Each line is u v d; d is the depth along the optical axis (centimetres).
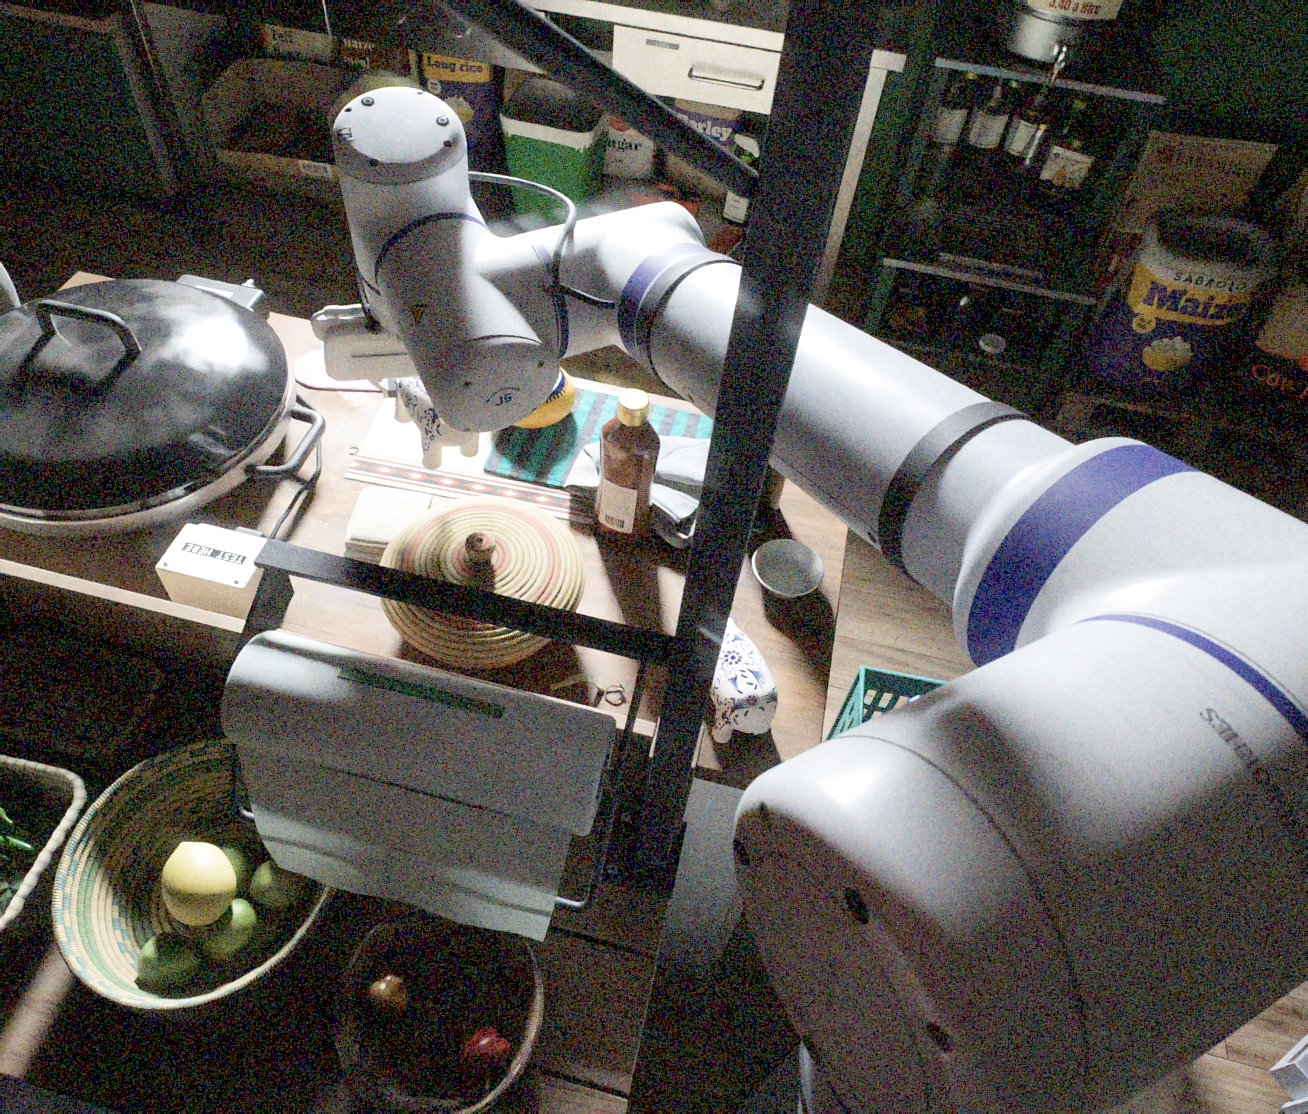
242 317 122.3
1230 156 239.3
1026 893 24.9
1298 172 252.0
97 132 271.0
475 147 284.0
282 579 73.1
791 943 31.4
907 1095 27.0
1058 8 205.0
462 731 64.6
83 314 108.1
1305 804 27.6
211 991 81.3
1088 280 229.8
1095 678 30.1
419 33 218.2
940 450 46.0
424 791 66.5
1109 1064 24.8
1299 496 248.0
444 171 70.3
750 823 31.2
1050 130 259.0
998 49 219.1
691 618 60.7
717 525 53.4
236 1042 82.3
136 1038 82.1
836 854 26.4
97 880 85.9
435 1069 81.5
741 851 32.7
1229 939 26.1
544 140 241.1
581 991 86.7
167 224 291.7
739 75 208.0
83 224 289.0
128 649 99.4
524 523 105.8
